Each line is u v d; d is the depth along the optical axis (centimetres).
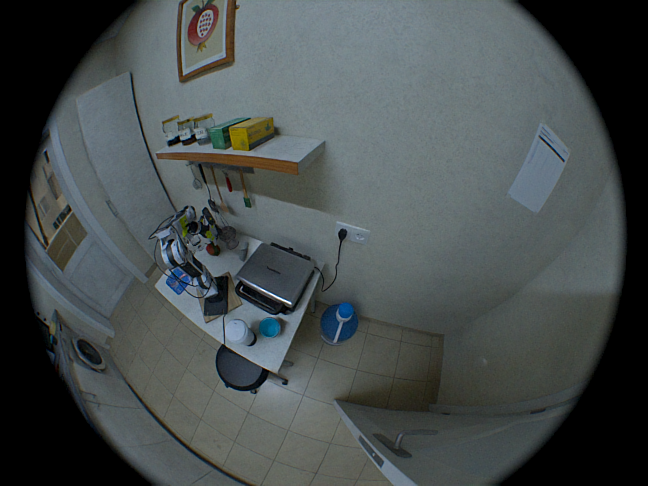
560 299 27.6
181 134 47.8
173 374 85.9
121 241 101.8
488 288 69.4
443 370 100.7
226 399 85.9
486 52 14.7
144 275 135.8
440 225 58.2
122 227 101.1
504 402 30.7
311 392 100.8
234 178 76.8
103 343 61.2
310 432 77.3
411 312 111.4
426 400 91.2
